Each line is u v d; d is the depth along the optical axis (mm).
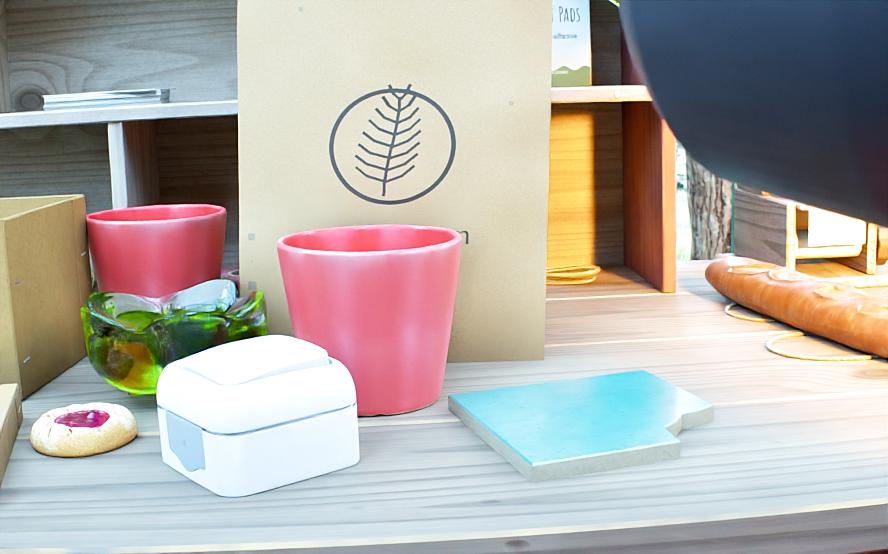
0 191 1001
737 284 830
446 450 544
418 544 440
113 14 981
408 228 666
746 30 179
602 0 1009
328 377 514
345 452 521
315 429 508
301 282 588
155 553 433
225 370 504
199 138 1006
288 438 499
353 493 490
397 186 686
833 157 182
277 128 687
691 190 2605
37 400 649
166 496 490
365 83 676
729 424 565
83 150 1000
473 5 671
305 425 504
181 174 1011
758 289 800
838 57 166
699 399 581
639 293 915
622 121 1027
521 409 578
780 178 201
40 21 977
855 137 174
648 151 935
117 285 756
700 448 531
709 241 2522
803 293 750
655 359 702
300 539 440
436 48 675
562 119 1026
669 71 200
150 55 990
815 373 652
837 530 452
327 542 438
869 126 170
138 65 990
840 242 888
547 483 494
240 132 692
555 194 1038
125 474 519
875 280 900
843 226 886
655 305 865
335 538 441
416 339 593
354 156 684
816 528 451
